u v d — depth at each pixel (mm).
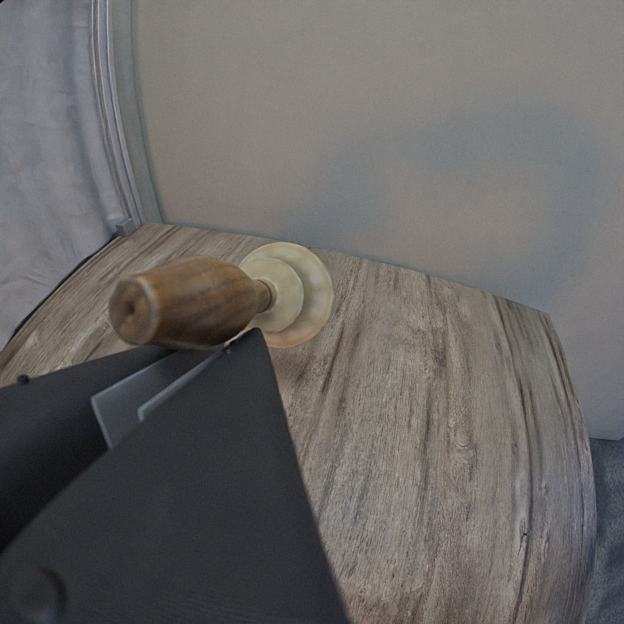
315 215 596
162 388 53
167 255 479
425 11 207
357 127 420
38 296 353
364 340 357
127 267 448
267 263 139
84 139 347
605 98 149
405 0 200
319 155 486
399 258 606
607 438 815
